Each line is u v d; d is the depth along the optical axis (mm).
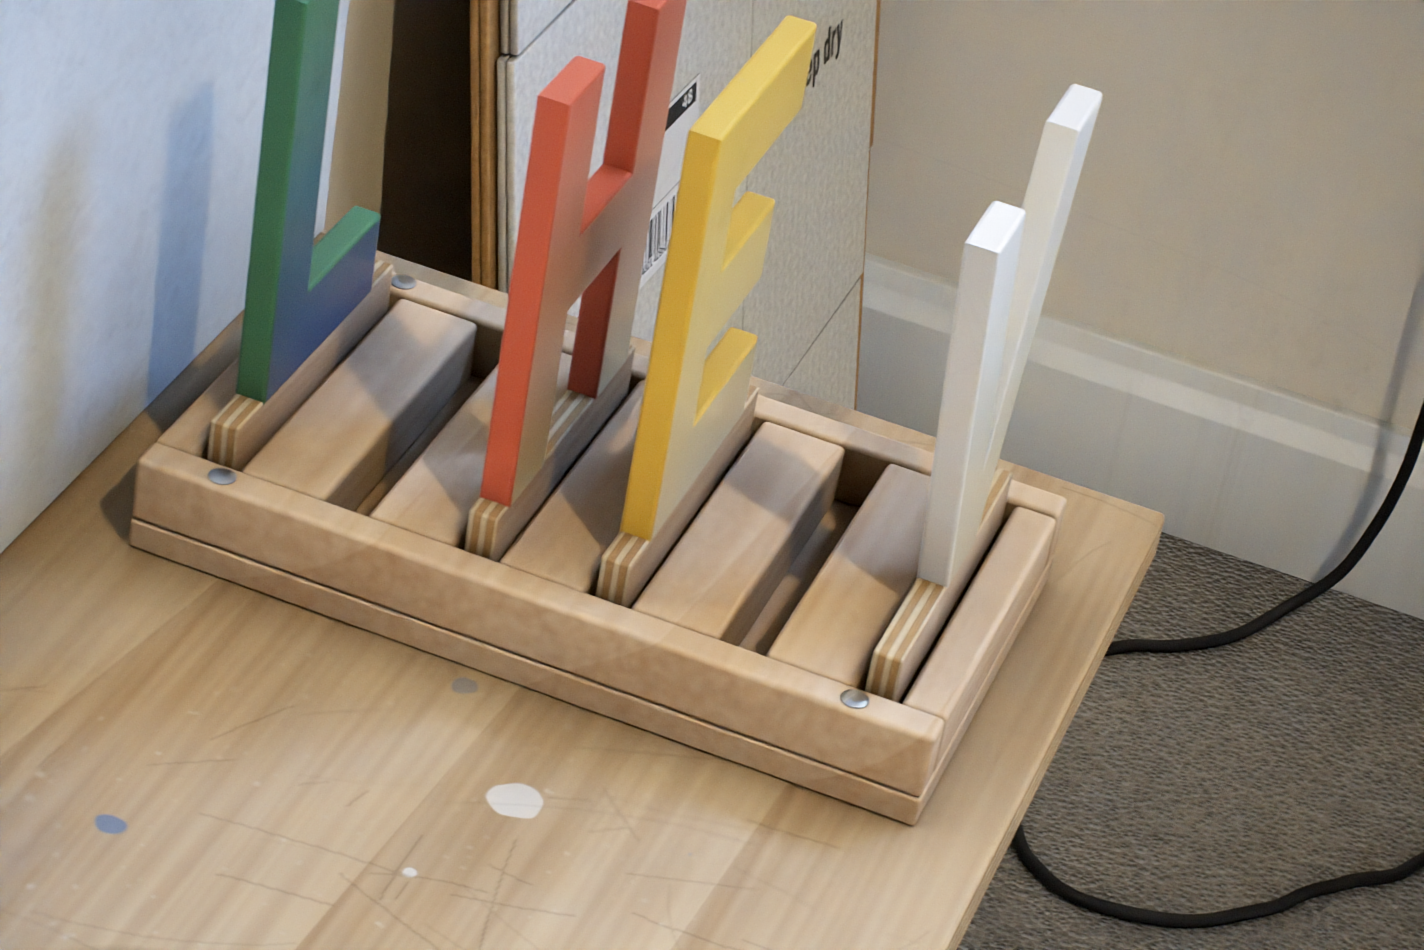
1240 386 1914
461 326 1207
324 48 1083
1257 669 1874
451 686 1105
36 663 1084
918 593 1103
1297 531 1934
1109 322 1931
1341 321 1884
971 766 1111
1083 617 1183
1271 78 1833
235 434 1120
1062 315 1938
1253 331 1904
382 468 1162
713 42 1557
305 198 1109
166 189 1154
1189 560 1944
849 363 1865
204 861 1025
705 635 1090
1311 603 1929
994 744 1122
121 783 1046
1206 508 1946
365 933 1011
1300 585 1941
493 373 1187
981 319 1023
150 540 1132
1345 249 1864
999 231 1012
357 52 1370
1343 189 1849
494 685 1108
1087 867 1725
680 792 1081
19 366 1090
